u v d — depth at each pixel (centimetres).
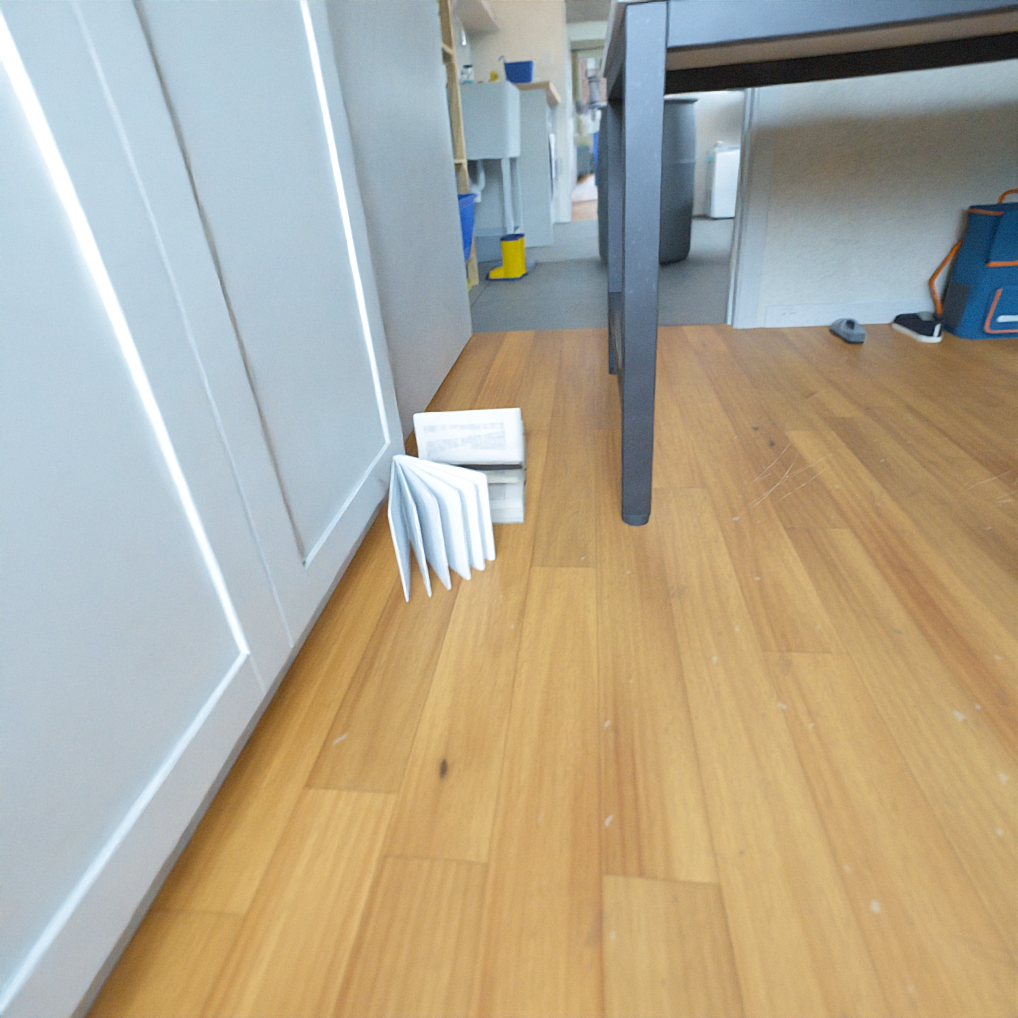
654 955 43.5
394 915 46.8
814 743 57.3
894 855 48.3
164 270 45.6
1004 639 67.3
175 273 46.8
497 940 44.9
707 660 67.4
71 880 38.3
